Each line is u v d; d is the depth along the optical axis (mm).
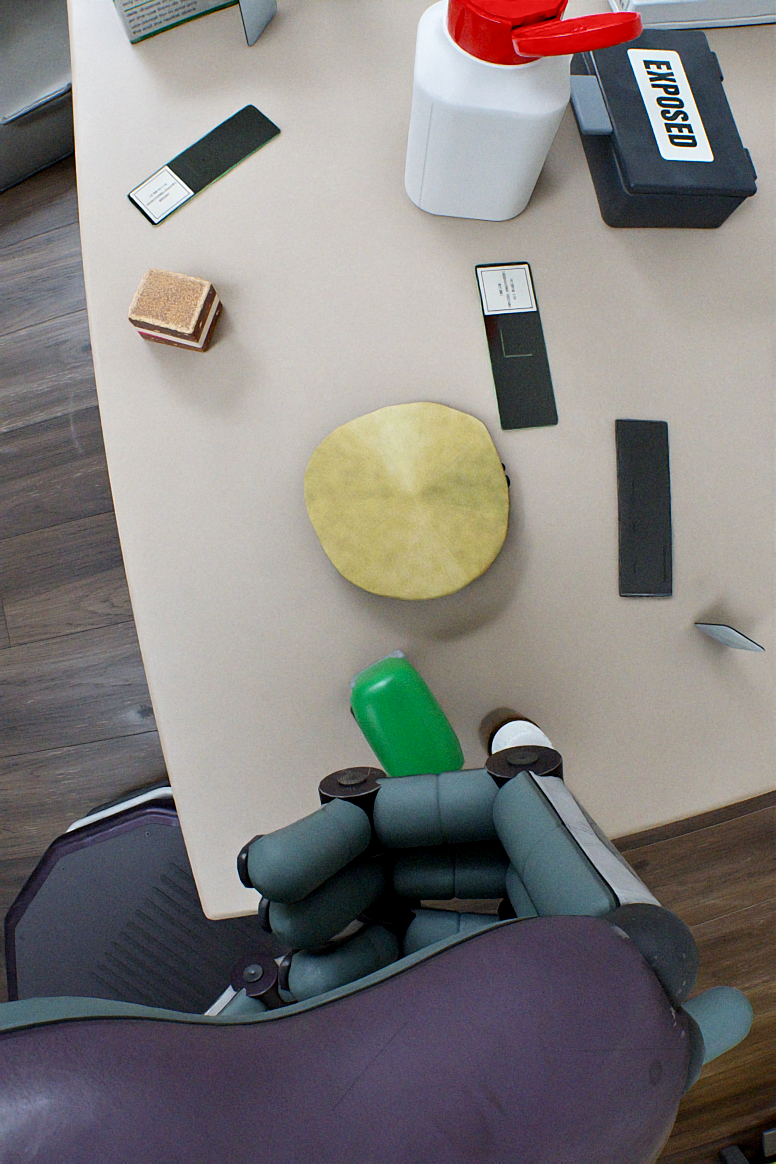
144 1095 54
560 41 163
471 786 137
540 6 186
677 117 268
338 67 309
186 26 308
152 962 912
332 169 308
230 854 308
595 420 309
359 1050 64
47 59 988
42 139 1085
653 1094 73
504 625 309
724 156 268
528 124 229
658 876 1170
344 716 308
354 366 308
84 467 1166
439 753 240
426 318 309
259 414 308
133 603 309
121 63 308
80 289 1166
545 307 309
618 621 309
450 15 199
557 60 217
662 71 268
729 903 1171
